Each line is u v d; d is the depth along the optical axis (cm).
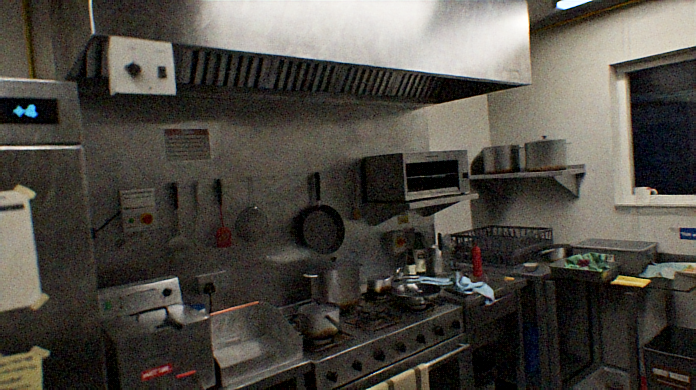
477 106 351.7
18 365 115.7
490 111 358.3
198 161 215.2
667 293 267.7
